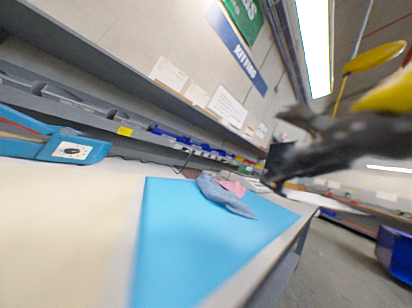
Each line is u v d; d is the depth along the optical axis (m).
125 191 0.208
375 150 0.084
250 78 1.124
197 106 0.584
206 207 0.231
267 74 1.310
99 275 0.078
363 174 2.556
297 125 0.165
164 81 0.641
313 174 0.139
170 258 0.103
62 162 0.268
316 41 0.550
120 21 0.490
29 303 0.059
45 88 0.309
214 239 0.144
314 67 0.672
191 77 0.739
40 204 0.126
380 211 1.941
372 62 0.851
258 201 0.388
